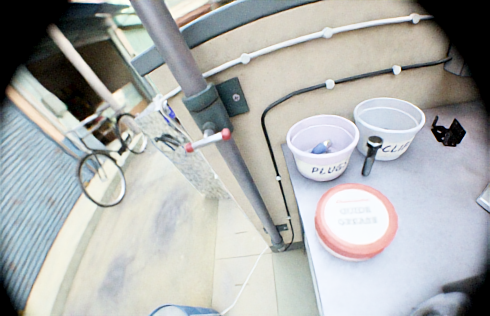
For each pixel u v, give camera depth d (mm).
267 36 184
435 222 146
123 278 1213
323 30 170
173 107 260
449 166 171
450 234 132
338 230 157
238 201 496
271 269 898
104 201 2054
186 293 972
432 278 120
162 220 1467
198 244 1172
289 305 755
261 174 403
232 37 184
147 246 1337
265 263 930
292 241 751
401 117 210
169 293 1008
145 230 1470
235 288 899
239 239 1084
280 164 377
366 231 146
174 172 1894
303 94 249
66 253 1550
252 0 150
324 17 161
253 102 260
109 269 1332
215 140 184
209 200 1404
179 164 1093
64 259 1494
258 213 413
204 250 1124
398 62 192
